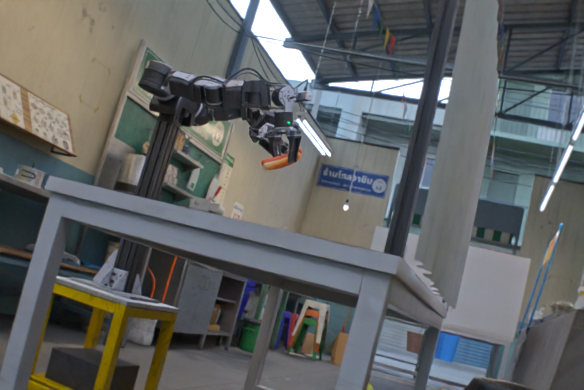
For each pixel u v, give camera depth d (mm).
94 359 1926
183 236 1151
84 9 4094
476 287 4896
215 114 2256
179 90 1931
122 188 4364
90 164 4512
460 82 1088
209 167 6029
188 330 4874
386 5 7966
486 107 1998
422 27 8434
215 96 1889
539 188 8710
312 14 8328
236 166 6937
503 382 1640
